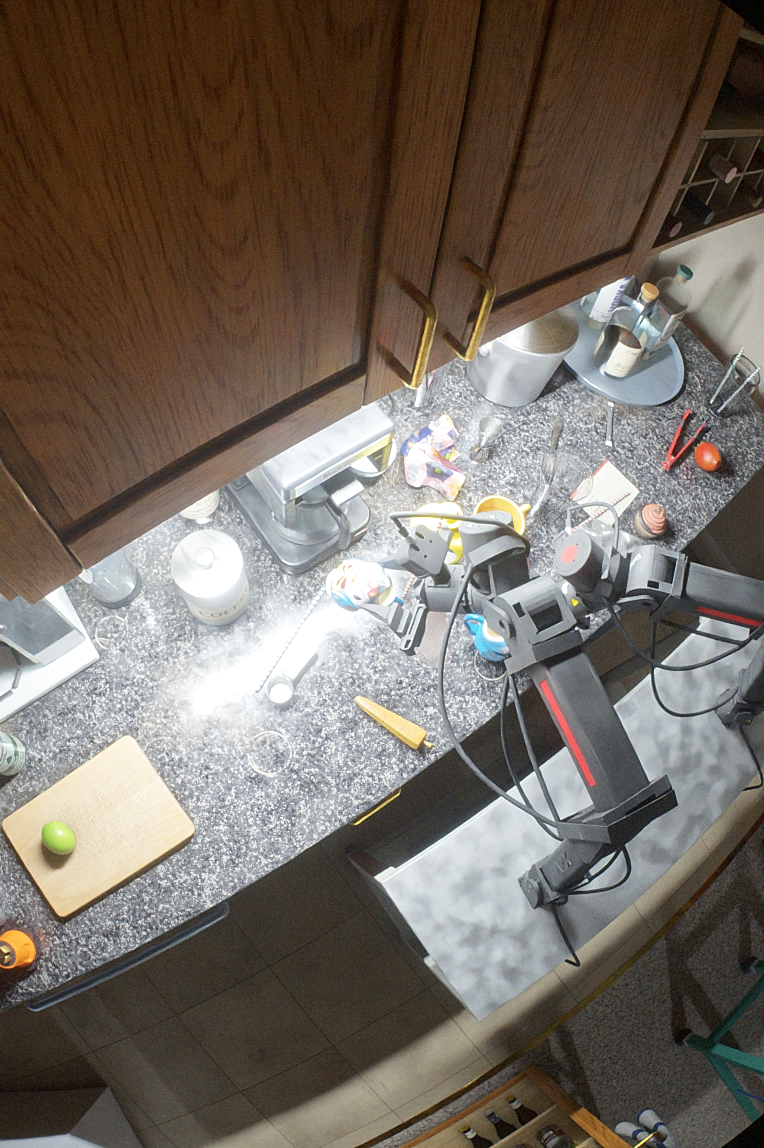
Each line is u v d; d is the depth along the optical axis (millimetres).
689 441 1130
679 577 693
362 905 1665
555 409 1173
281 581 1042
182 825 887
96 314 319
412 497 1097
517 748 1630
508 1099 1288
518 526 993
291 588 1037
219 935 1628
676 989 1497
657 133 429
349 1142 1349
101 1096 1326
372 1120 1384
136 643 1003
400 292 464
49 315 298
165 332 364
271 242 349
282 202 324
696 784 951
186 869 877
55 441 383
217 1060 1470
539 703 1878
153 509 519
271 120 267
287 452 780
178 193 280
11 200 225
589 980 1543
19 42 156
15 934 796
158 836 880
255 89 243
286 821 906
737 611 661
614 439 1152
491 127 342
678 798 943
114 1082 1417
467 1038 1493
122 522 506
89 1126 1145
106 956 819
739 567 1887
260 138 274
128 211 272
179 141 251
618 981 1533
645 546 726
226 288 362
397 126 310
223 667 991
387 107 300
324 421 569
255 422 519
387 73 274
